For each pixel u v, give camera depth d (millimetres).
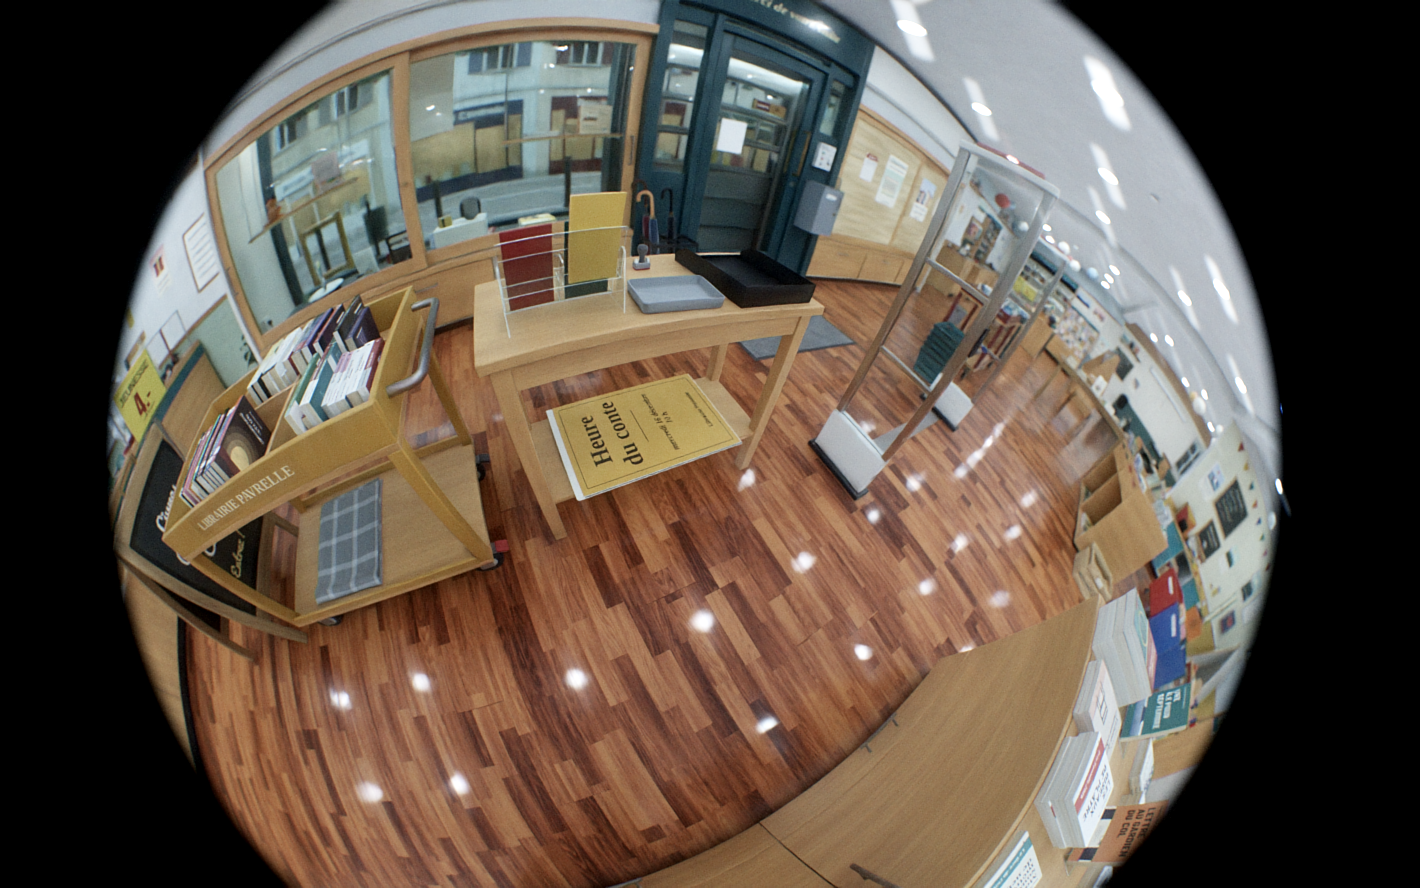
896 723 730
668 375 1810
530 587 1036
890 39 857
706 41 990
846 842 346
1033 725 291
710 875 393
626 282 772
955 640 1078
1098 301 3755
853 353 2343
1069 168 950
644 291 738
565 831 548
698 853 557
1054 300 5068
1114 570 1119
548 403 1563
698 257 813
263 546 557
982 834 154
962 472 1744
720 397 1395
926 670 996
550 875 418
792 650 1034
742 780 739
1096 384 2072
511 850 448
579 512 1244
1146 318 1755
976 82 813
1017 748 276
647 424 1229
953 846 172
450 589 959
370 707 595
